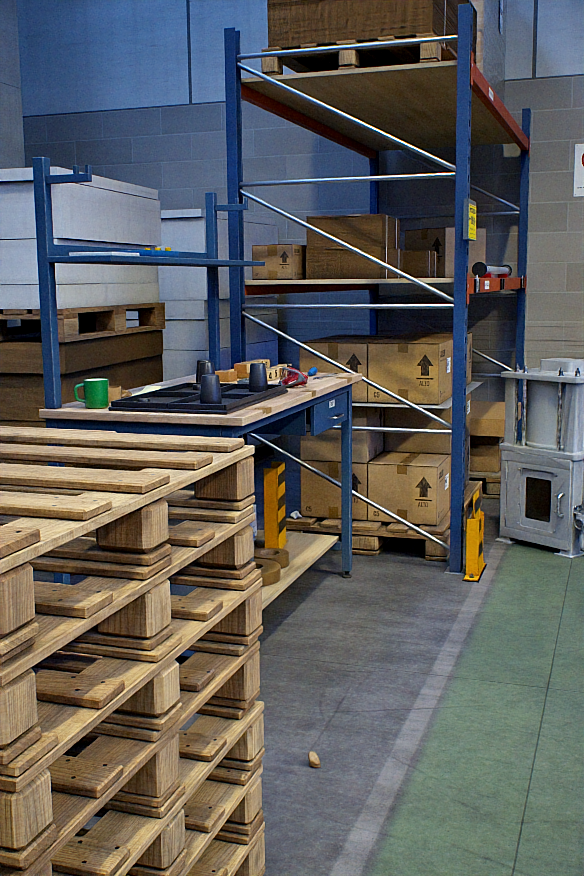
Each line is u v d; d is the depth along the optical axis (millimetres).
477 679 3190
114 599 1337
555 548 4724
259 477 6512
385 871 2161
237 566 1784
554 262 6622
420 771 2598
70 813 1268
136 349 4981
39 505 1278
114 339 4715
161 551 1466
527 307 6725
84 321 5297
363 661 3352
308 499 4785
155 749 1457
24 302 4232
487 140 6318
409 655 3401
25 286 4219
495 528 5114
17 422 4359
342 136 5973
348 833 2311
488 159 6657
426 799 2458
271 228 6982
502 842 2267
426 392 4513
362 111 5177
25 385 4315
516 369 4738
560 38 6393
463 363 4187
